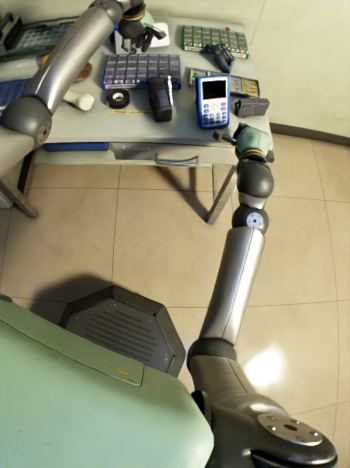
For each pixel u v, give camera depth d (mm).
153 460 118
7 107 395
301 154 1692
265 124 798
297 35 995
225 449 158
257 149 592
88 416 124
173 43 888
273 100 1435
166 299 1357
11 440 112
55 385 130
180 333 1312
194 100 802
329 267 1475
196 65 856
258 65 1204
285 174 1631
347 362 1312
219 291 529
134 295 1155
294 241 1504
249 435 173
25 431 115
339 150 1745
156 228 1460
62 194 1474
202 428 135
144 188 1522
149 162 1369
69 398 127
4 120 392
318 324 1371
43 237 1394
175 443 123
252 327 1345
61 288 1326
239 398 269
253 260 528
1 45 743
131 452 119
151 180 1540
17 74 800
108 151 1371
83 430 120
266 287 1413
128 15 521
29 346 147
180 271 1404
